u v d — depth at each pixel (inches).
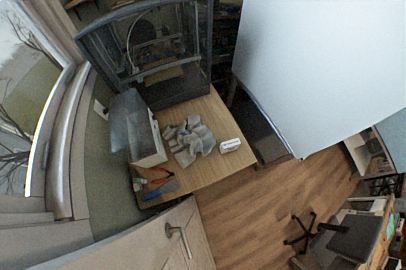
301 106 20.15
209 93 28.22
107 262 3.46
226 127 25.12
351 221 19.35
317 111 17.09
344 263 24.95
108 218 10.86
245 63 30.19
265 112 32.40
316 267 32.23
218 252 39.89
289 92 21.56
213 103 27.53
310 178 52.86
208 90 27.08
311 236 34.51
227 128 25.03
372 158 54.10
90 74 14.59
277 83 23.52
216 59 40.40
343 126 13.08
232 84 43.49
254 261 37.62
